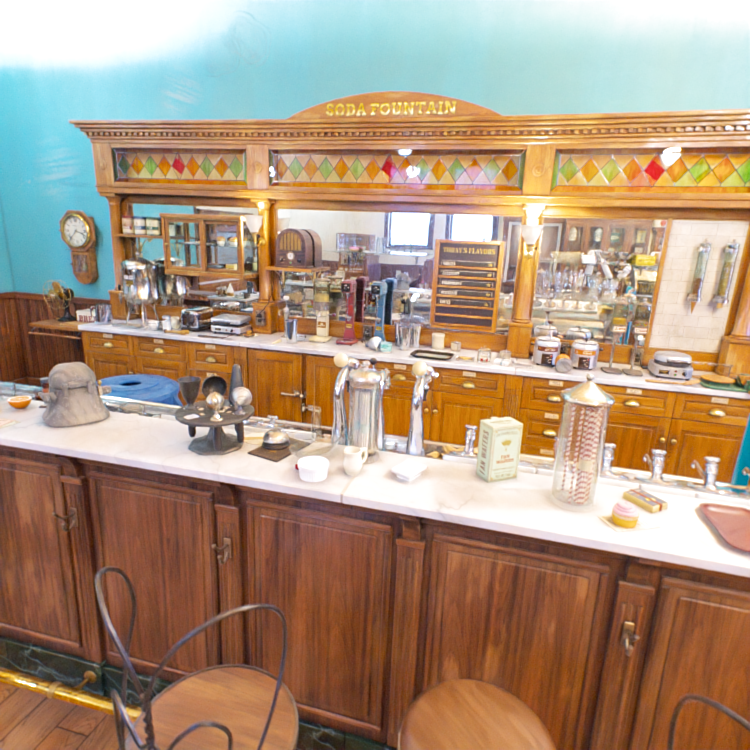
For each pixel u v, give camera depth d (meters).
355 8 3.729
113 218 4.481
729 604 1.321
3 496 1.914
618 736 1.470
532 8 3.449
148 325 4.305
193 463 1.560
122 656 0.863
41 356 5.262
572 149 3.552
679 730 1.432
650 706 1.445
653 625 1.381
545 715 1.533
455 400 3.669
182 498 1.708
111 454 1.601
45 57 4.458
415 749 1.063
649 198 3.347
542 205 3.537
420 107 3.537
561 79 3.500
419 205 3.887
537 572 1.430
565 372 3.448
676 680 1.400
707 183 3.399
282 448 1.668
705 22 3.235
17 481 1.877
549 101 3.548
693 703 1.403
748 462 2.257
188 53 4.125
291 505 1.606
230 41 4.016
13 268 5.089
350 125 3.656
